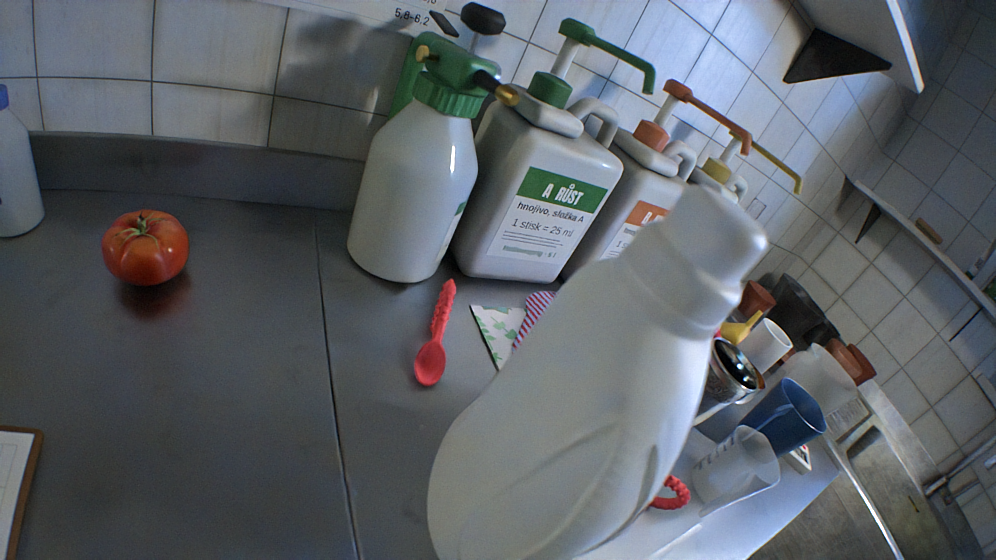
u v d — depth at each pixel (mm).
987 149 508
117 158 408
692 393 168
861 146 777
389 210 425
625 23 466
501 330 495
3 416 219
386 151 395
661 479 171
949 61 550
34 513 190
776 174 776
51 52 300
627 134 522
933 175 678
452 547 245
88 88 348
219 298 383
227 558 230
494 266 539
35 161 364
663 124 496
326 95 456
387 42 427
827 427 664
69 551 187
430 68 381
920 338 742
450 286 438
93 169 404
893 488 713
